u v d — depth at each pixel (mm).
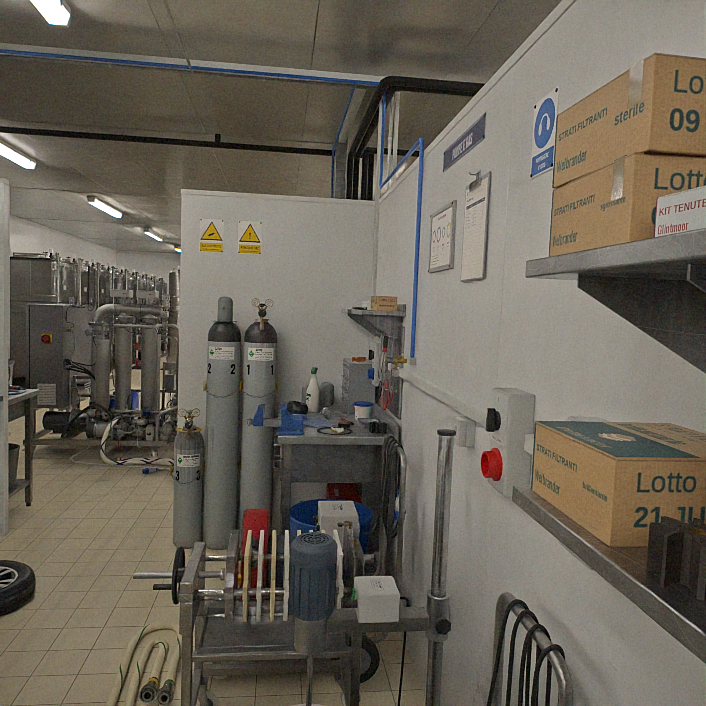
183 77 3922
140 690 2329
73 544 3685
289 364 3895
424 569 2409
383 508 2644
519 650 1465
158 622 2764
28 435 4278
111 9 3042
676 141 631
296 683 2410
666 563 559
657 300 778
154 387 5974
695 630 491
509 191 1621
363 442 2908
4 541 3690
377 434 2979
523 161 1532
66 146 5827
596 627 1121
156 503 4493
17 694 2277
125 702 2212
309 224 3843
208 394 3633
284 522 2921
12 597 2849
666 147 630
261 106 4433
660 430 819
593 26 1200
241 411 3881
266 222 3810
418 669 2457
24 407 4260
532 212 1467
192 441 3635
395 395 3035
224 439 3625
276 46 3399
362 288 3916
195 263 3776
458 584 1962
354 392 3539
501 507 1610
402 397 2939
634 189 638
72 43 3466
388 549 3179
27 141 5696
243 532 2440
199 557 2043
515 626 1200
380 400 3570
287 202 3816
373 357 3430
